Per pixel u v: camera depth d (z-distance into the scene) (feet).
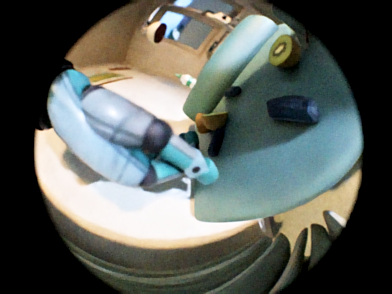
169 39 2.709
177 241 0.429
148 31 0.614
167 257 0.307
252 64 0.447
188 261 0.334
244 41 0.354
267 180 0.222
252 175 0.280
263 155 0.266
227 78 0.621
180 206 0.638
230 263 0.230
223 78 0.627
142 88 1.597
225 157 0.456
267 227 0.920
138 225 0.379
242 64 0.509
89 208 0.222
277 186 0.186
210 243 0.509
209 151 0.529
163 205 0.573
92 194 0.290
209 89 0.718
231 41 0.406
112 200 0.374
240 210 0.261
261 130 0.302
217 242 0.535
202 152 0.740
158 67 3.972
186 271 0.188
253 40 0.316
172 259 0.309
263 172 0.245
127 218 0.367
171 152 0.181
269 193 0.199
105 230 0.216
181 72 4.438
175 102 1.977
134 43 2.170
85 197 0.238
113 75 1.211
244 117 0.417
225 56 0.507
